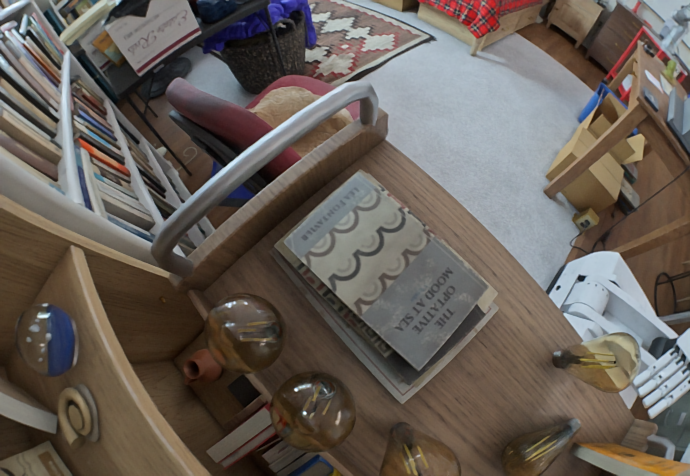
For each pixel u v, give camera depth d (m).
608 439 0.221
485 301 0.271
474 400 0.270
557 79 1.549
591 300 0.713
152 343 0.479
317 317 0.309
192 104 0.430
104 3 0.513
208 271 0.299
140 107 1.547
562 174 1.058
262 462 0.535
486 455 0.246
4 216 0.111
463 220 0.335
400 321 0.233
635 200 1.057
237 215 0.289
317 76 1.470
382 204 0.265
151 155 0.948
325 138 0.809
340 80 1.451
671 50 0.653
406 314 0.234
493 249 0.322
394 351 0.244
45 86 0.263
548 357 0.277
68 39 0.501
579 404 0.251
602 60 1.552
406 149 1.316
